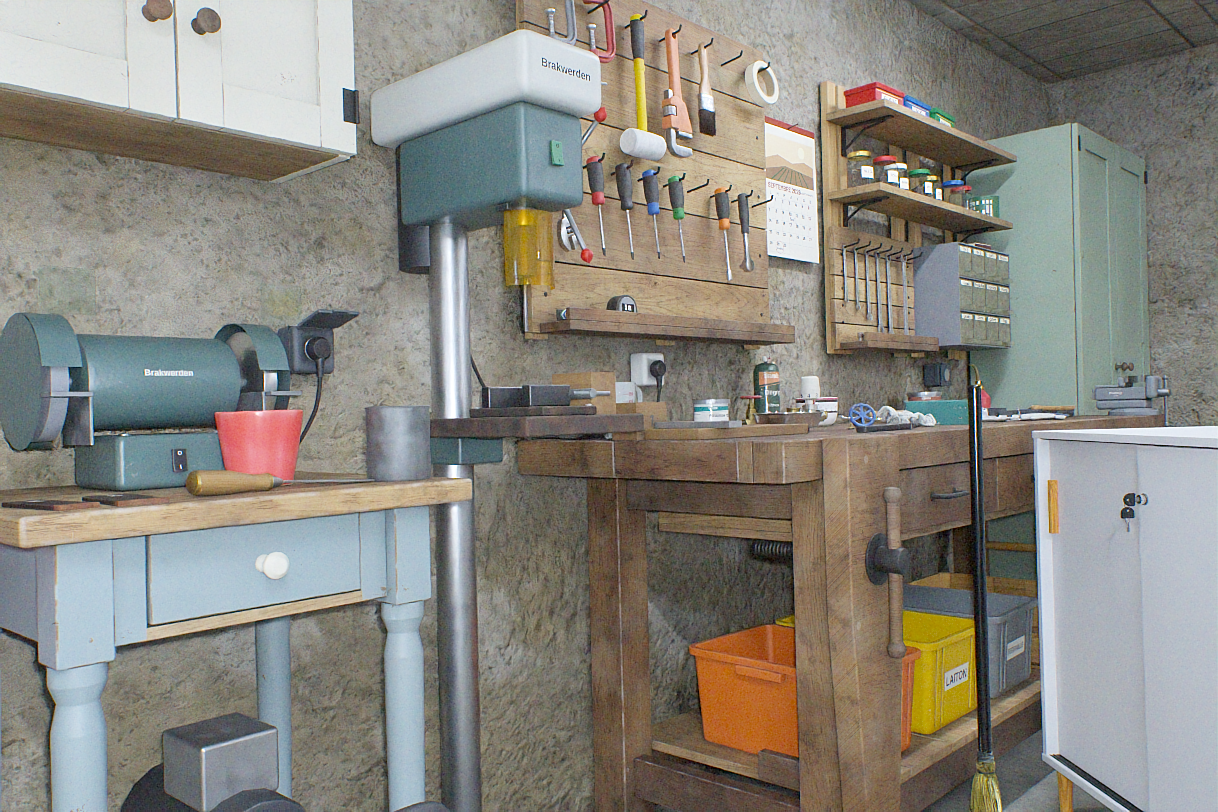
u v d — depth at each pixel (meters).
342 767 1.740
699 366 2.500
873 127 2.979
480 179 1.587
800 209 2.815
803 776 1.752
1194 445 1.701
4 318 1.370
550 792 2.092
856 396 3.061
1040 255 3.471
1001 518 3.580
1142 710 1.930
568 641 2.139
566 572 2.138
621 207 2.157
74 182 1.438
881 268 3.089
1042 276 3.467
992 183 3.582
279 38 1.413
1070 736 2.208
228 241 1.600
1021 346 3.521
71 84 1.206
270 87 1.402
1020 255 3.518
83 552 1.007
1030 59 3.975
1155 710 1.855
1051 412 3.015
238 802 1.180
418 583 1.303
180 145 1.417
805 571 1.741
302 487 1.227
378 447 1.297
